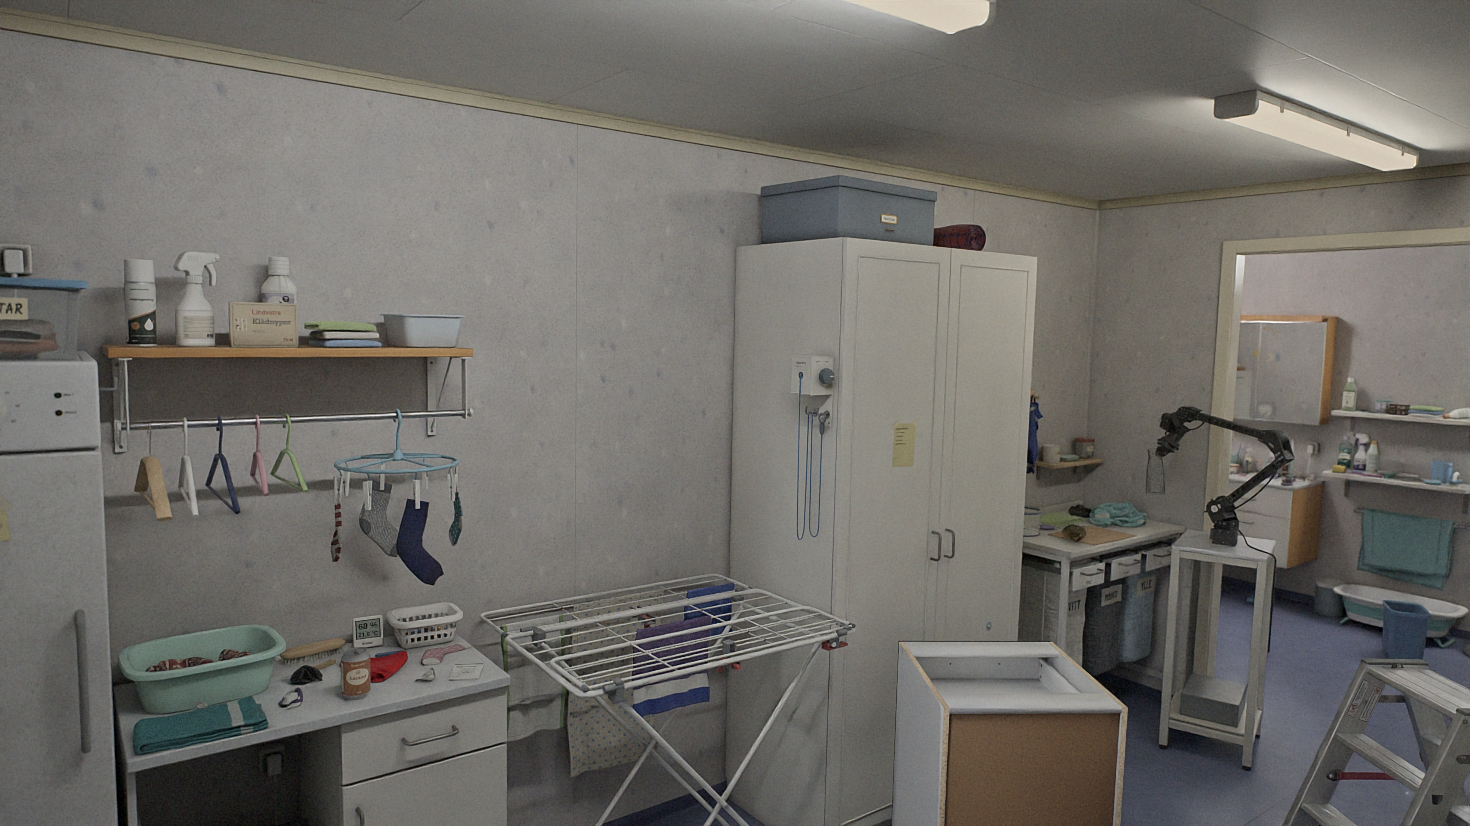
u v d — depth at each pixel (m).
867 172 3.722
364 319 2.599
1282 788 3.706
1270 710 4.477
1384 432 5.901
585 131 2.958
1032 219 4.401
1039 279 4.475
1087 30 2.057
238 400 2.426
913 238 3.255
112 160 2.217
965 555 3.385
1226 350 4.218
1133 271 4.575
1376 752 2.862
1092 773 2.474
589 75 2.523
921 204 3.267
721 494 3.418
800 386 2.942
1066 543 3.996
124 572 2.306
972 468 3.366
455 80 2.607
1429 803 2.610
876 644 3.137
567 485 3.031
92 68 2.178
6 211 2.106
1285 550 5.946
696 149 3.219
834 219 3.017
